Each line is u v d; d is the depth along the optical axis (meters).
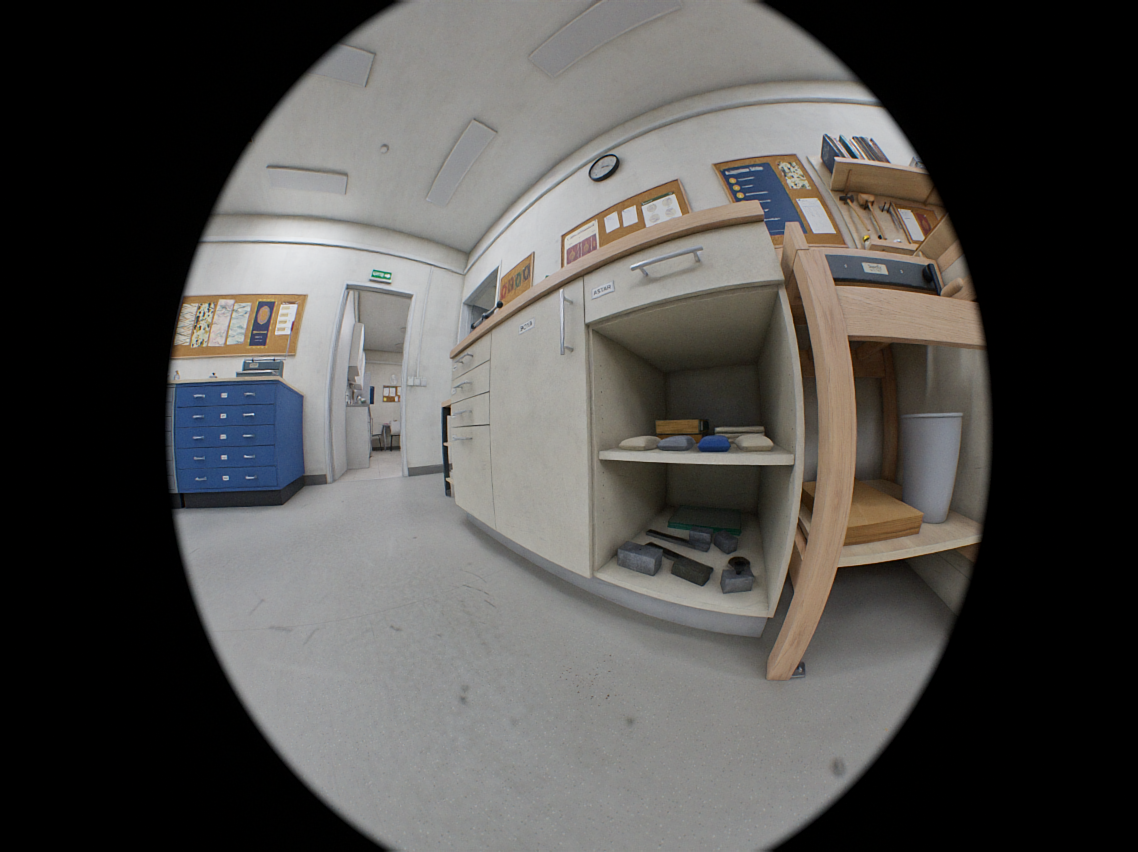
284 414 0.741
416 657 0.304
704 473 0.964
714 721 0.173
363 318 3.526
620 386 0.703
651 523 0.892
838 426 0.188
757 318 0.425
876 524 0.151
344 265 1.360
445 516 1.256
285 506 0.627
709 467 0.949
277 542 0.318
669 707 0.239
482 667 0.342
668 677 0.313
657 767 0.122
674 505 1.057
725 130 0.588
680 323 0.528
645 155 1.014
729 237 0.325
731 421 0.881
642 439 0.566
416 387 2.413
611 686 0.317
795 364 0.287
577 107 0.925
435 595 0.556
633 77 0.574
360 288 1.658
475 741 0.161
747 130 0.487
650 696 0.276
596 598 0.629
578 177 1.422
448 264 2.606
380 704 0.138
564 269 0.594
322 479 1.363
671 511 0.998
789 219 0.542
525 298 0.708
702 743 0.139
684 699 0.247
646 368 0.886
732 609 0.350
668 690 0.280
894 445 0.270
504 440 0.820
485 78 0.488
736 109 0.449
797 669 0.171
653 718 0.223
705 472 0.961
